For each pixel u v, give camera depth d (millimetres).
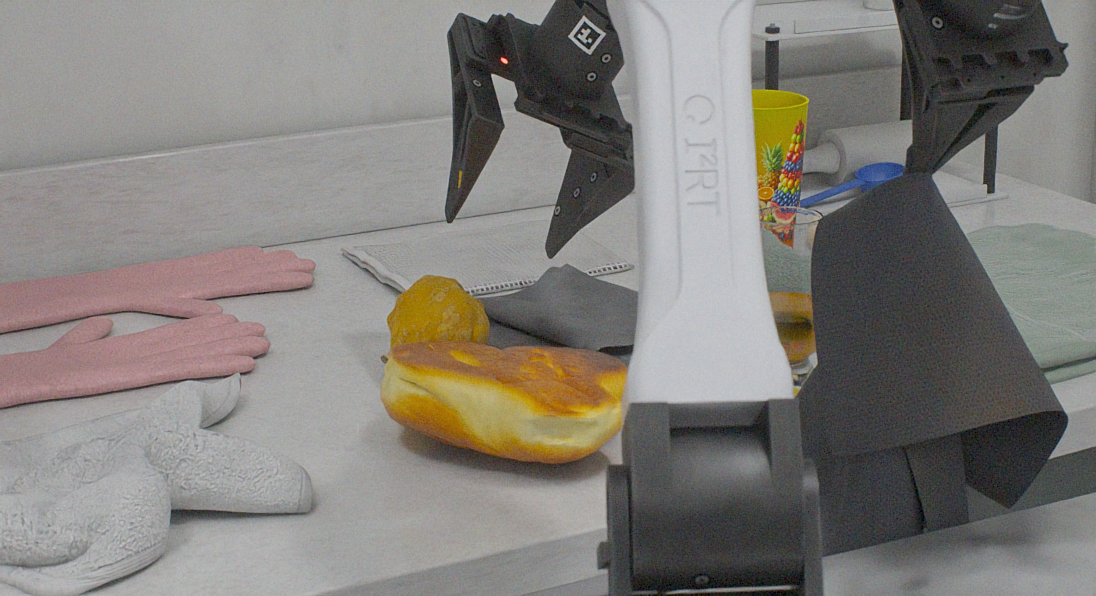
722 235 668
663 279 665
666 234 670
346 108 1478
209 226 1430
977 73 825
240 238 1445
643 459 642
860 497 926
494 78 1535
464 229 1502
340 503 957
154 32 1385
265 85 1440
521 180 1553
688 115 680
